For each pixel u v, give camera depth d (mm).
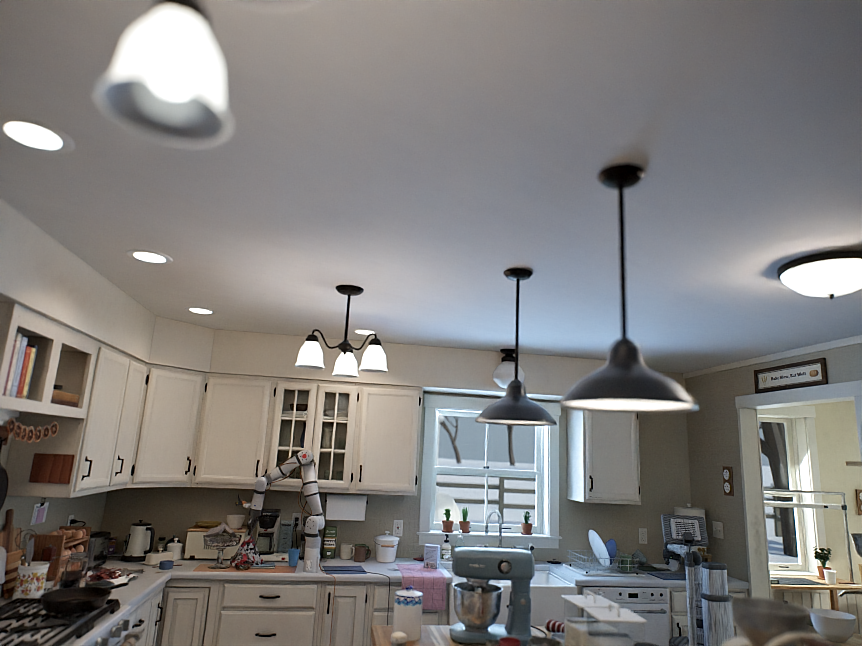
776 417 5100
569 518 4503
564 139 1442
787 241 2009
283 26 1105
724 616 3493
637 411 1602
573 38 1097
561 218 1912
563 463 4586
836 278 2103
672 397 1319
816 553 4586
